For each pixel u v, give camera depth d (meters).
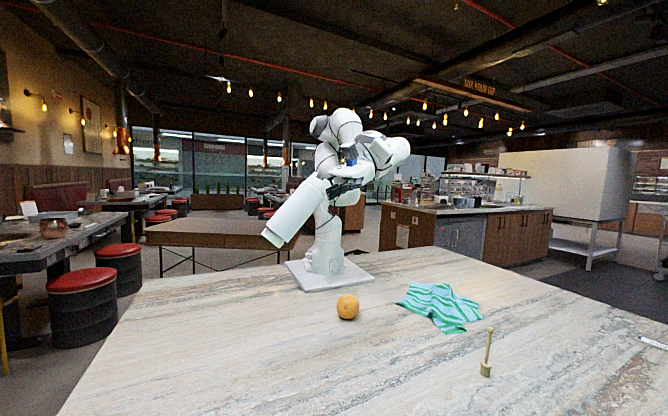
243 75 4.422
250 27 2.952
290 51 3.489
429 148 11.756
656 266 3.211
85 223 2.044
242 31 3.043
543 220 3.650
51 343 1.657
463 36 2.957
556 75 3.904
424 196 9.203
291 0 2.465
